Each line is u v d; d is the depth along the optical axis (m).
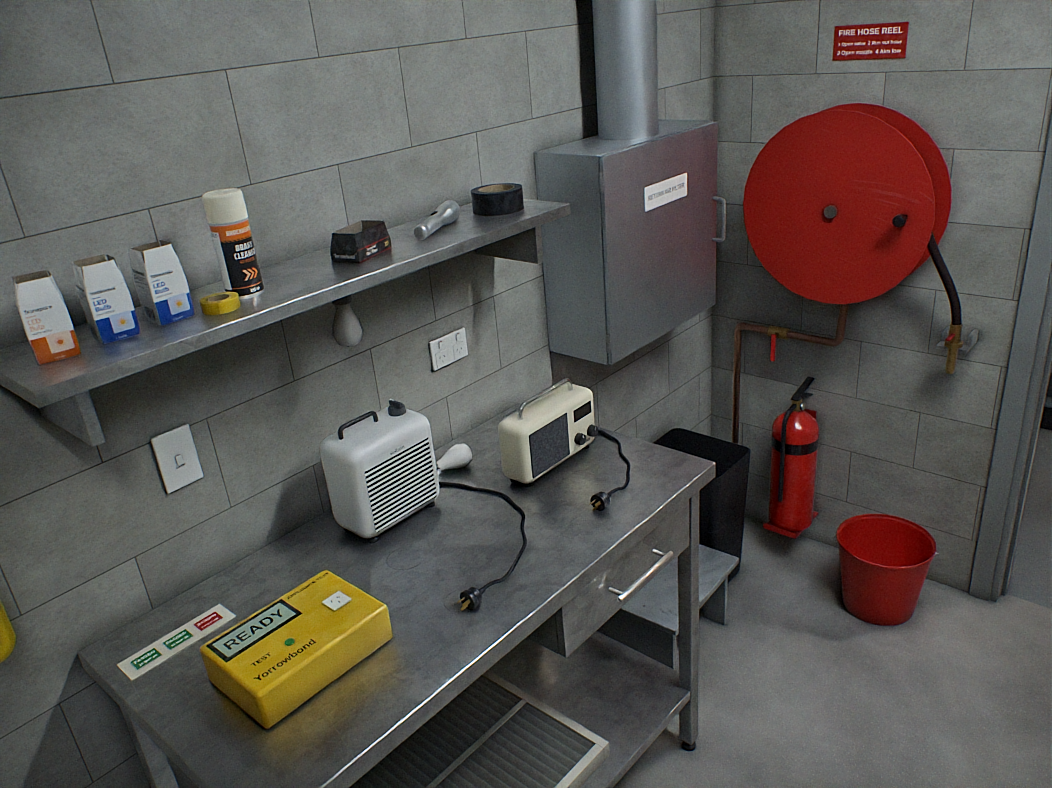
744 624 2.673
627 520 1.712
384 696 1.327
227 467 1.641
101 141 1.335
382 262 1.555
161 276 1.305
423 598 1.542
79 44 1.281
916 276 2.451
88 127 1.317
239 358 1.607
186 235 1.474
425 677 1.357
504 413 2.217
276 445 1.715
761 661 2.520
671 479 1.841
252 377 1.638
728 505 2.689
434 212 1.736
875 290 2.365
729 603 2.771
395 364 1.909
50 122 1.275
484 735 2.021
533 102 2.054
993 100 2.157
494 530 1.723
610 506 1.765
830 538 2.992
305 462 1.780
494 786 1.918
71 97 1.289
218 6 1.426
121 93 1.342
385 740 1.259
